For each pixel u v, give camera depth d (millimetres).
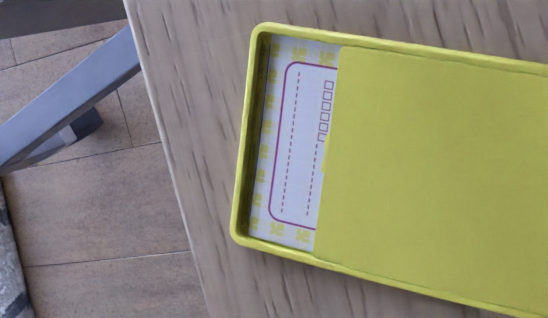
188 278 924
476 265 165
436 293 171
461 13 167
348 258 182
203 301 915
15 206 1064
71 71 737
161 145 932
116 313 985
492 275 164
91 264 1001
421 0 172
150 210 947
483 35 165
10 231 1063
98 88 722
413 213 173
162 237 940
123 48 704
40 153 853
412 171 173
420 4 172
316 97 186
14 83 1047
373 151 178
